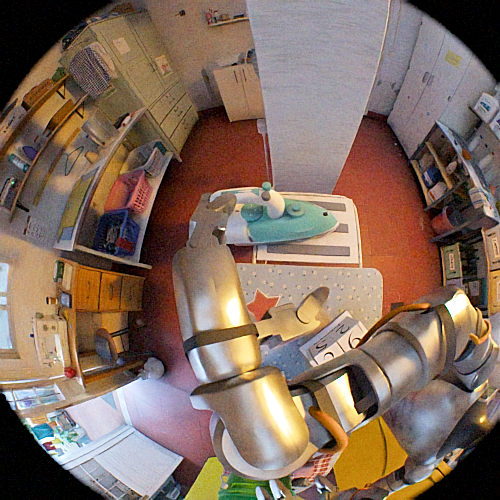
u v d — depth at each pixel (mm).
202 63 1028
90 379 526
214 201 139
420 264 1052
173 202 1515
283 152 364
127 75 518
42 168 384
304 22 61
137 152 1344
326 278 350
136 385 1094
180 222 1441
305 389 68
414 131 991
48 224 572
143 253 1427
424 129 825
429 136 788
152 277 1350
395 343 75
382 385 56
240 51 912
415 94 676
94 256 1076
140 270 1387
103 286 872
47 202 527
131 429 846
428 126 748
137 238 1235
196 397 56
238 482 101
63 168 601
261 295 359
